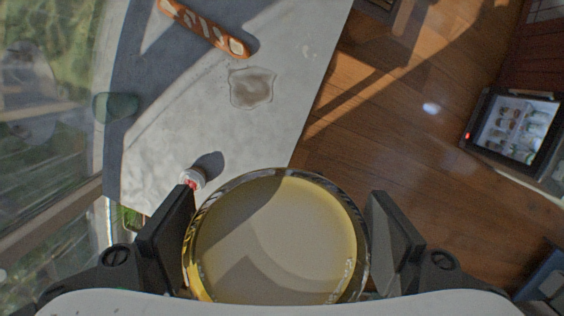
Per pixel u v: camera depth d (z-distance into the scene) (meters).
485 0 0.951
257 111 0.474
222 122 0.481
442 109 1.216
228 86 0.454
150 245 0.059
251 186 0.092
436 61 1.112
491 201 1.487
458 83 1.155
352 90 1.183
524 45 0.883
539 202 1.534
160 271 0.064
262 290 0.089
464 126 1.255
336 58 1.121
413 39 1.072
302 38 0.422
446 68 1.124
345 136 1.275
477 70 1.119
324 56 0.435
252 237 0.091
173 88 0.450
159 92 0.452
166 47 0.418
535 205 1.544
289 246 0.092
